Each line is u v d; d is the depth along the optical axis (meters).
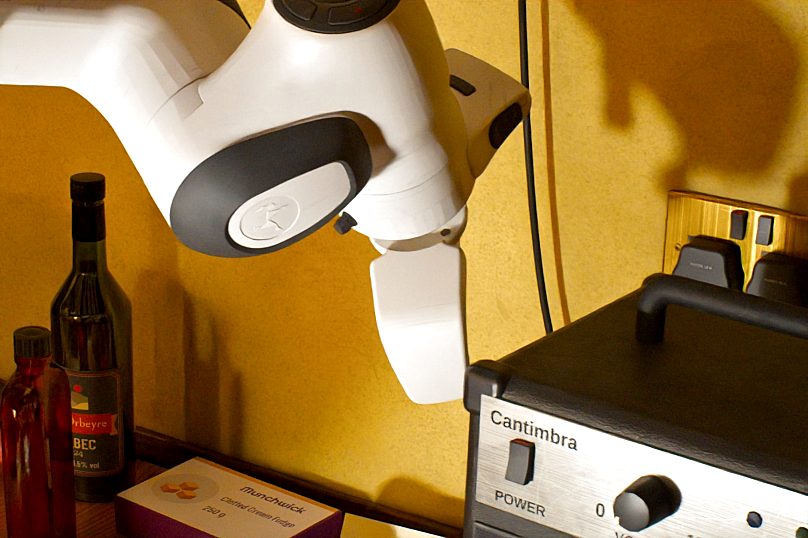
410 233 1.040
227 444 1.687
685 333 1.082
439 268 1.060
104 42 0.997
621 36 1.361
